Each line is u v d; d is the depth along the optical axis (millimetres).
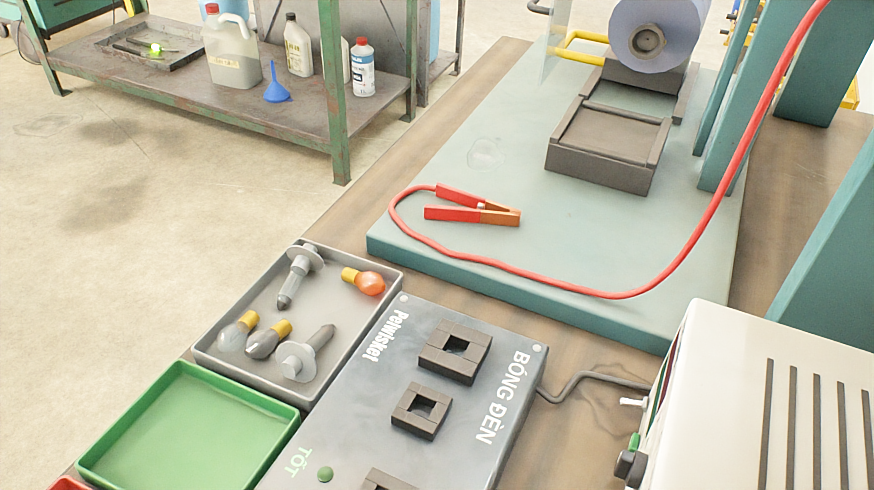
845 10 833
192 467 482
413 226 674
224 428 509
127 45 2651
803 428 367
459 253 633
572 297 600
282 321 578
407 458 449
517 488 481
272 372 553
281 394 523
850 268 472
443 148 796
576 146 728
